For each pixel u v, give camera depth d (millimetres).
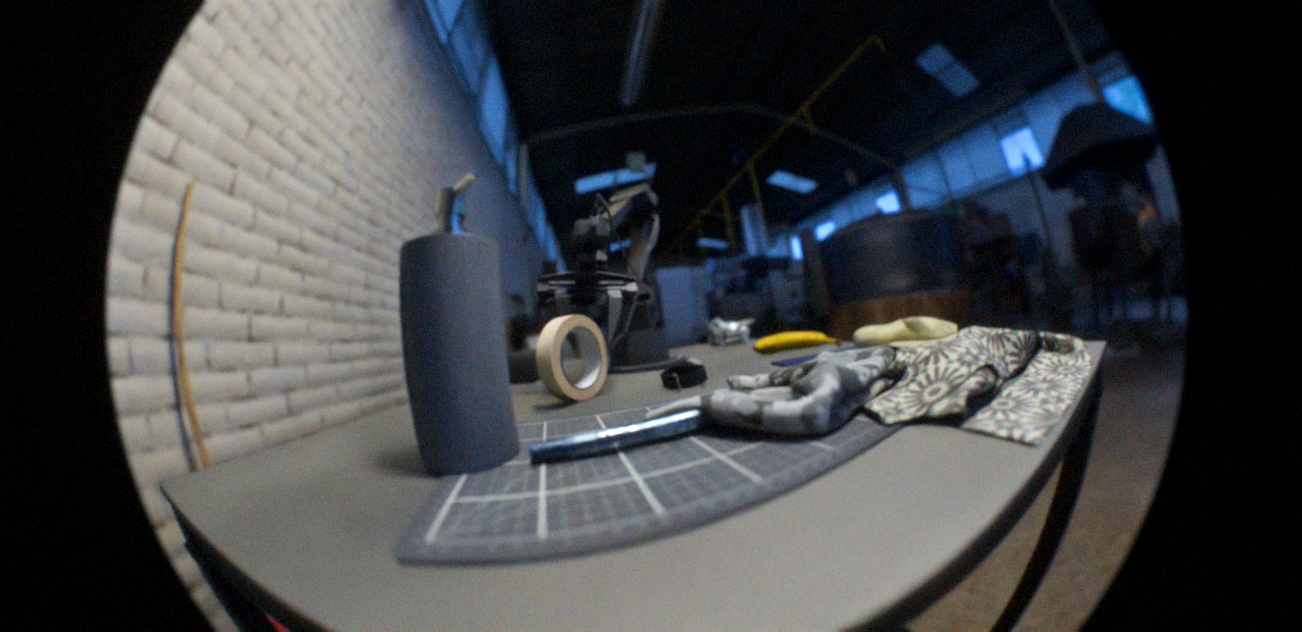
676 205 13348
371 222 1178
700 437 207
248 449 357
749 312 6934
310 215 736
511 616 59
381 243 1279
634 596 70
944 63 3355
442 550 83
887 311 2166
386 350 1270
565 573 82
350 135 907
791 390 226
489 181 3329
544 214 9265
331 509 91
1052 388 93
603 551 95
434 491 133
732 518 109
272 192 519
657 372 580
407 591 58
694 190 11964
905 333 311
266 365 512
